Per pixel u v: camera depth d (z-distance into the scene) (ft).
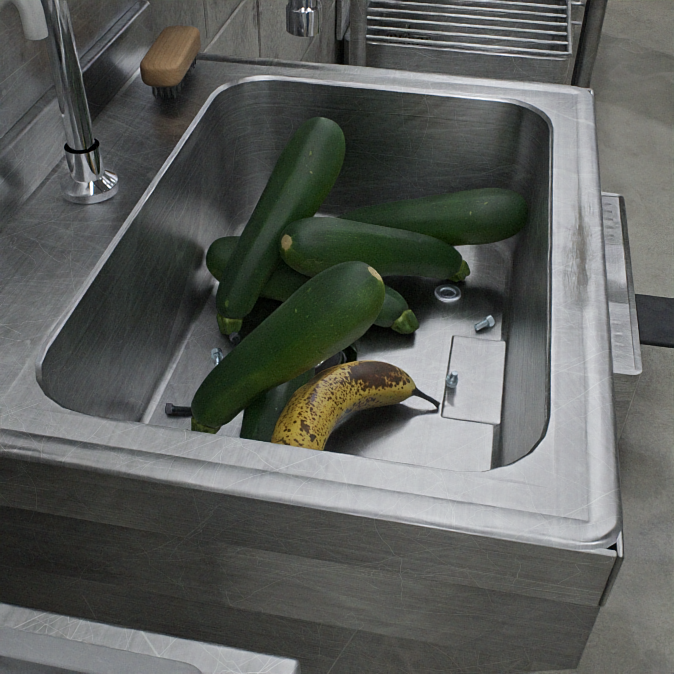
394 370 2.197
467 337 2.455
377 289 1.812
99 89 2.448
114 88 2.545
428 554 1.465
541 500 1.450
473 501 1.448
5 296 1.850
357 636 1.719
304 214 2.365
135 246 2.113
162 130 2.404
